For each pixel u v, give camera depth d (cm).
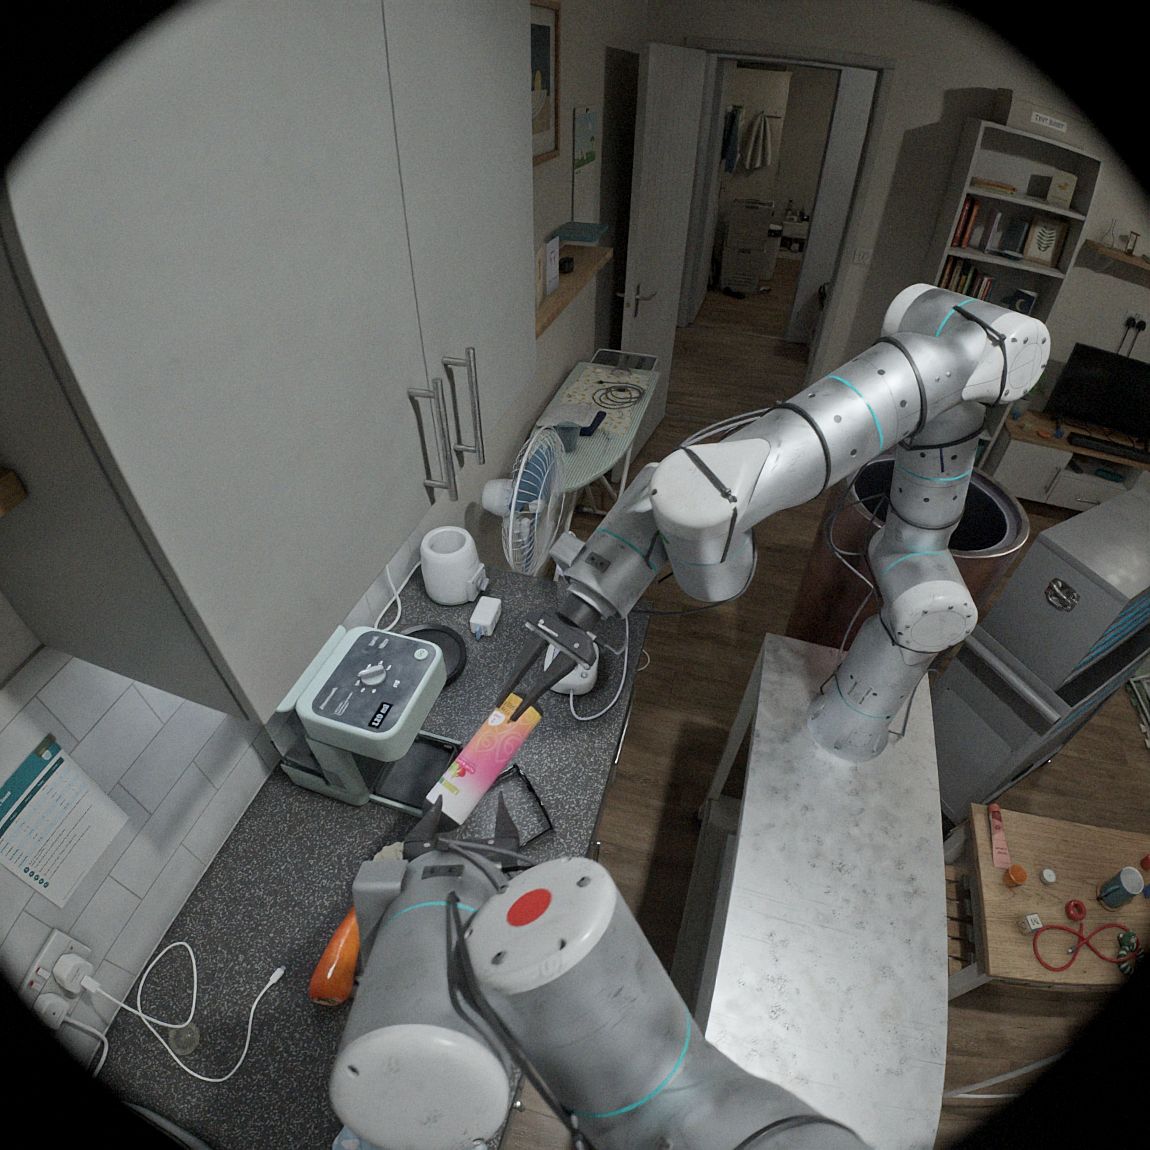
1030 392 300.5
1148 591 128.1
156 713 80.6
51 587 51.1
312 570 58.6
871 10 227.4
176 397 38.9
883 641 92.0
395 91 52.9
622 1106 30.7
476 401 78.3
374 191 54.3
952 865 183.0
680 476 59.8
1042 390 315.2
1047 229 252.5
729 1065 32.5
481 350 86.7
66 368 31.2
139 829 80.2
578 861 36.8
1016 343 57.7
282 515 52.6
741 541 63.5
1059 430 296.9
